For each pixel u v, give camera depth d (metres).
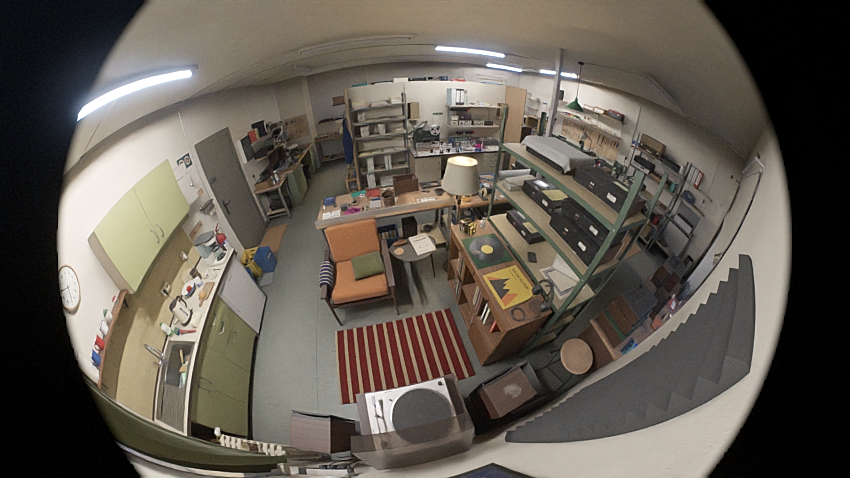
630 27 0.401
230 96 2.185
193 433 0.615
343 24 1.096
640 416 0.150
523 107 3.485
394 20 1.188
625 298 1.225
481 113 4.065
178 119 1.170
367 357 1.937
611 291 2.339
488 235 1.942
